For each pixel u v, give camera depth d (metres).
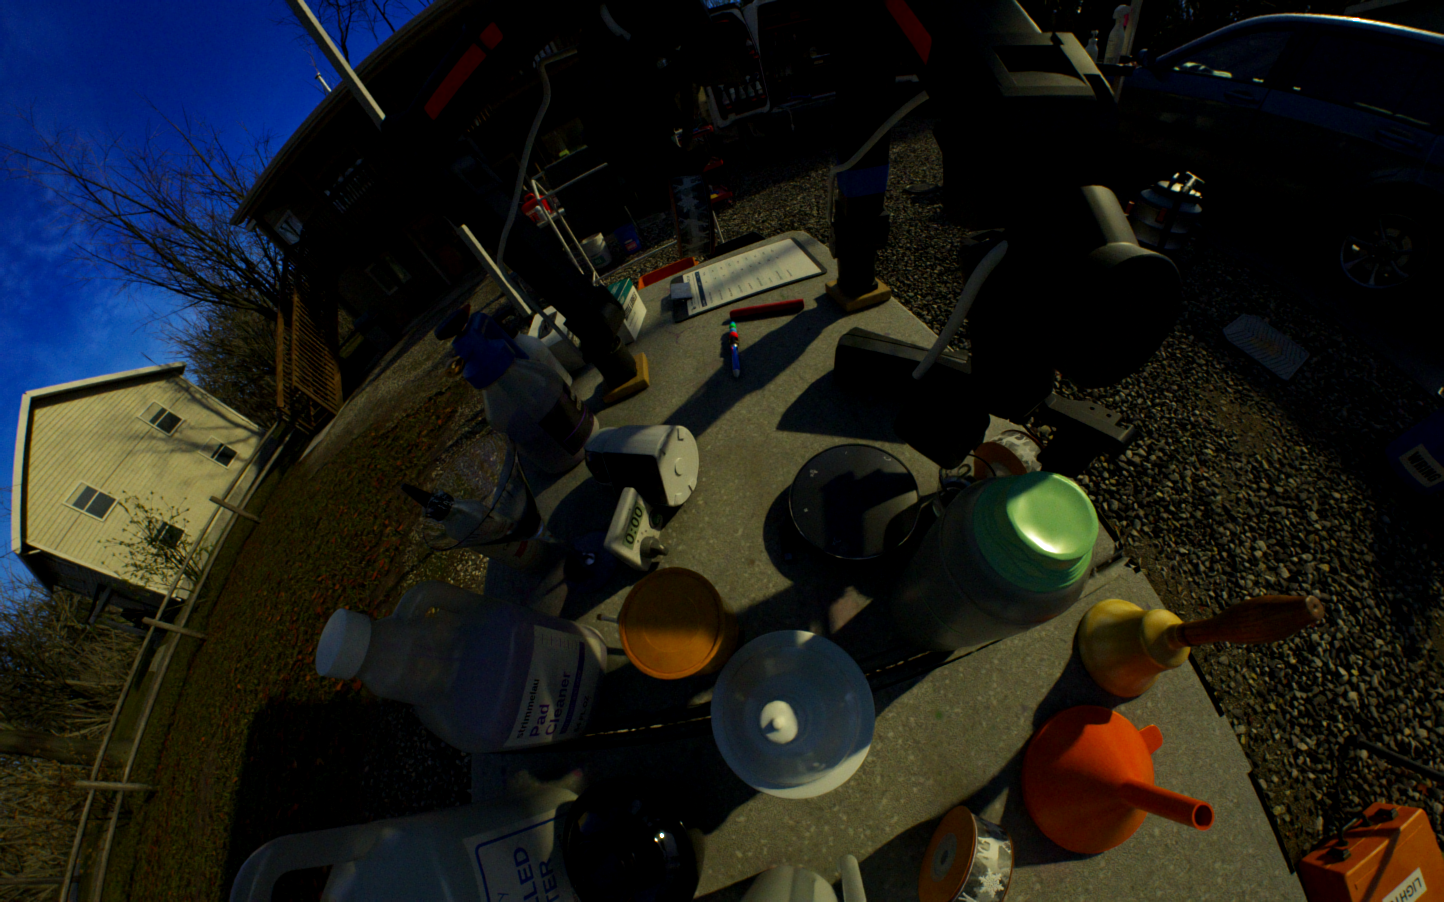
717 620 0.186
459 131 0.244
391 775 0.988
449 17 3.228
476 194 0.282
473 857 0.133
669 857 0.153
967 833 0.137
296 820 0.936
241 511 4.135
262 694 1.621
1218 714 0.125
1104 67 0.606
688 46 0.169
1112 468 0.846
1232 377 0.772
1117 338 0.095
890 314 0.471
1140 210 1.062
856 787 0.206
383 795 0.939
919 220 2.052
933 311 1.499
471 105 0.212
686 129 0.237
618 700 0.295
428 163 0.236
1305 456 0.523
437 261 8.359
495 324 0.421
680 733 0.267
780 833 0.201
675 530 0.382
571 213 1.733
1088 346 0.100
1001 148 0.096
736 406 0.458
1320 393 0.553
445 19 3.220
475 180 0.287
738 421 0.442
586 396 0.592
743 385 0.477
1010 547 0.110
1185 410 0.816
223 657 2.293
